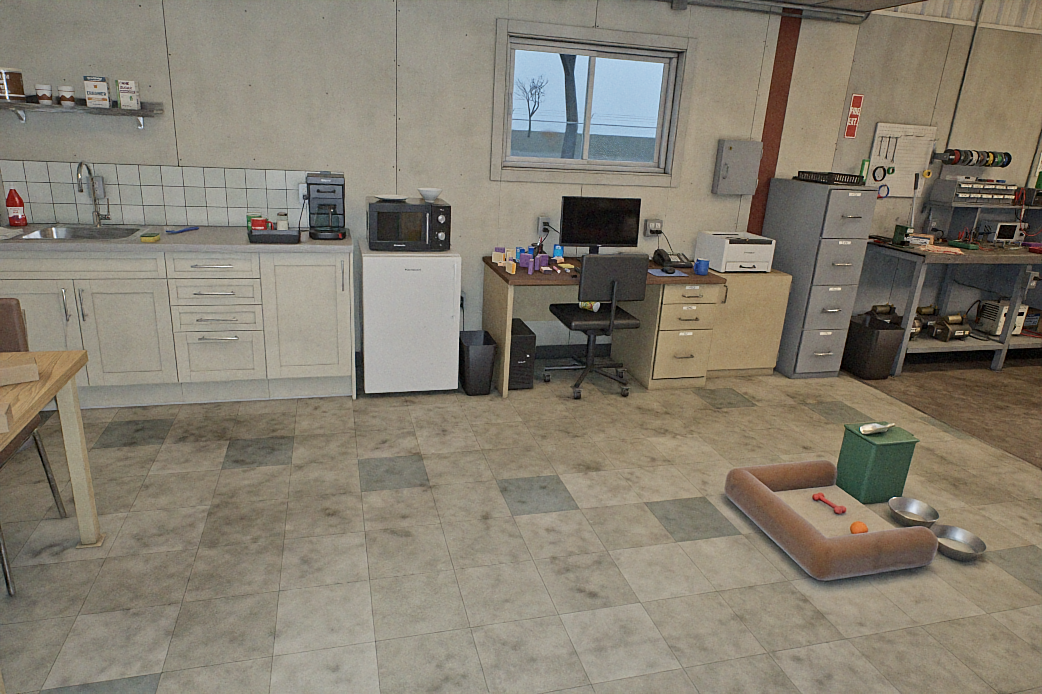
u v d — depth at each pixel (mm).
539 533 2708
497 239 4399
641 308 4354
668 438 3626
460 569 2462
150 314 3462
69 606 2170
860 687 2030
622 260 3844
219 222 3919
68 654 1982
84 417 3476
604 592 2383
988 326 5222
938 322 5008
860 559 2482
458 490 2991
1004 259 4680
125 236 3702
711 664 2086
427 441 3432
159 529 2592
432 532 2674
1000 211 5434
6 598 2189
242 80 3725
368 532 2650
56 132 3573
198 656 2002
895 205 5145
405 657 2043
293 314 3655
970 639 2258
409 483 3025
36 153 3580
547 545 2633
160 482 2916
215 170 3827
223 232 3742
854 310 5361
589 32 4125
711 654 2126
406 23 3852
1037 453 3707
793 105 4655
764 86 4553
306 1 3686
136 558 2419
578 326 3958
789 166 4797
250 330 3616
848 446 3126
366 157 4024
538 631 2181
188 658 1993
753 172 4642
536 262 4058
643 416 3889
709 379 4548
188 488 2883
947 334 4938
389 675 1974
